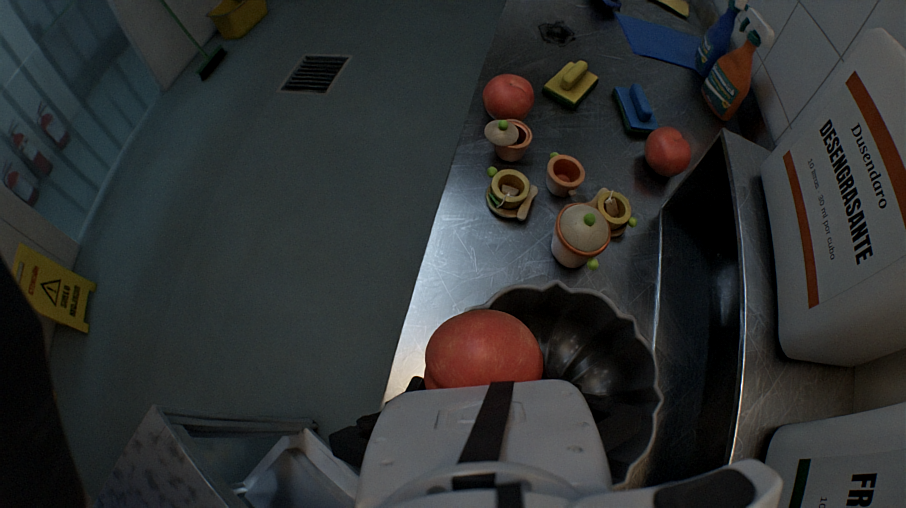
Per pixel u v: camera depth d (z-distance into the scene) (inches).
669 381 17.99
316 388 49.28
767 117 22.14
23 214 36.73
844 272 7.17
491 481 3.75
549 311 18.52
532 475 3.85
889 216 5.15
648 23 31.31
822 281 8.29
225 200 60.90
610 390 17.56
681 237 21.36
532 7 30.94
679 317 19.39
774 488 2.23
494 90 22.31
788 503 6.31
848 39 10.52
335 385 49.58
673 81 27.62
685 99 26.77
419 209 60.12
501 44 28.18
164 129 69.21
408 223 59.17
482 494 3.03
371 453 5.32
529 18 30.05
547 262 20.89
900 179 4.59
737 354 18.38
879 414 4.31
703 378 17.94
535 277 20.56
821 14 12.56
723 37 23.59
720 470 2.91
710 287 20.08
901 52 3.58
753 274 11.84
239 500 17.00
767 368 10.37
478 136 24.16
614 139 24.44
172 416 18.74
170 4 61.68
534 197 21.76
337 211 59.92
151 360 48.85
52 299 40.69
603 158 23.74
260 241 57.80
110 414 43.64
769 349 10.65
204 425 21.51
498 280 20.47
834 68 12.73
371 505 4.17
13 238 34.41
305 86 71.89
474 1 84.75
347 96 70.00
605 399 7.71
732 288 20.04
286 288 54.84
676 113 25.96
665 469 16.02
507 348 9.19
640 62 28.30
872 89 5.33
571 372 18.46
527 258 20.97
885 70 4.46
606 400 7.73
